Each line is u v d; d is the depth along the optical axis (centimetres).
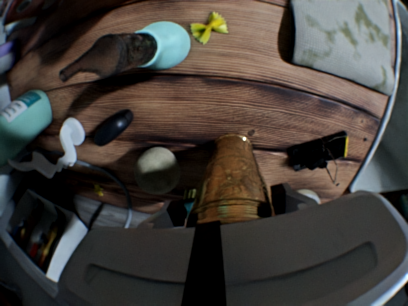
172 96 20.4
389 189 28.4
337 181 25.8
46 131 26.0
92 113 22.7
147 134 24.2
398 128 37.9
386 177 32.5
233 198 12.6
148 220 11.8
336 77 15.5
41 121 20.2
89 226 32.2
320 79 16.3
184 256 7.0
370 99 15.5
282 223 7.3
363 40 10.2
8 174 24.3
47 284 15.9
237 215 11.1
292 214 7.7
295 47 13.7
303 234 6.2
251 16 13.5
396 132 39.7
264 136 22.4
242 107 20.4
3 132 11.1
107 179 31.9
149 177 20.4
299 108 19.3
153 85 19.7
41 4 6.4
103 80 19.5
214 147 22.4
